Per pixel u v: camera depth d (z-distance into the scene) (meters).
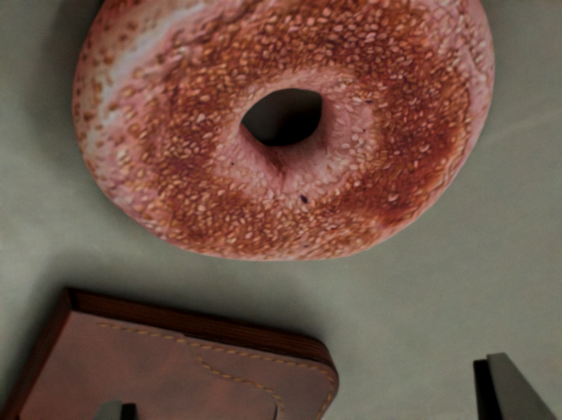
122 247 0.378
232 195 0.346
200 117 0.326
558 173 0.406
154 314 0.385
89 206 0.367
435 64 0.338
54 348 0.377
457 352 0.438
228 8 0.308
